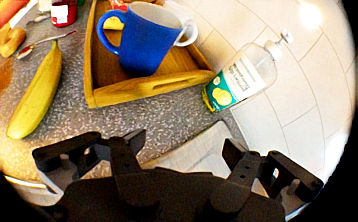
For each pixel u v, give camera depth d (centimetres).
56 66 9.5
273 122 15.2
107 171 8.2
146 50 12.8
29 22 10.4
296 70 11.0
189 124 17.2
